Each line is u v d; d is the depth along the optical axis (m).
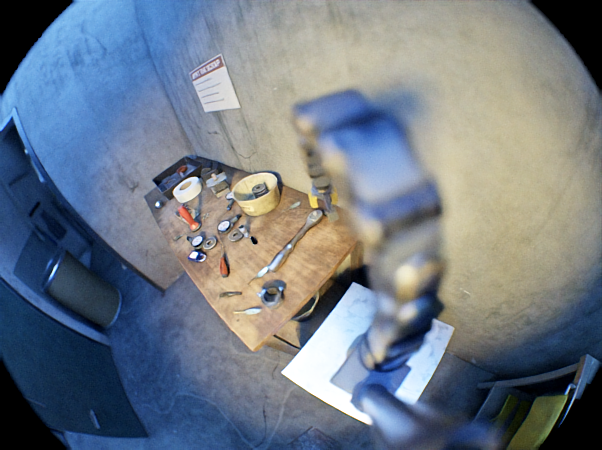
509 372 0.519
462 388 0.691
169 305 1.522
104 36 0.362
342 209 0.695
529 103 0.131
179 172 1.142
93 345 1.006
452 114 0.262
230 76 0.549
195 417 0.829
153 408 0.837
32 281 0.697
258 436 0.742
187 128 1.162
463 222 0.396
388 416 0.099
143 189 1.194
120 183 1.035
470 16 0.092
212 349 1.214
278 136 0.649
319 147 0.140
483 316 0.512
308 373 0.498
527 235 0.266
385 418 0.100
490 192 0.299
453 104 0.246
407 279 0.138
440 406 0.665
